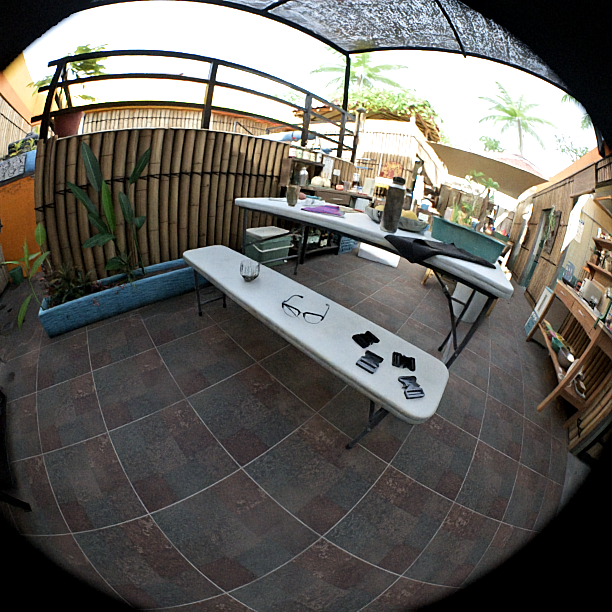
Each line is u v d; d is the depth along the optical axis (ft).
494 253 2.231
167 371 3.127
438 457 1.941
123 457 1.724
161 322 4.170
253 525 1.321
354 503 1.564
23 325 3.059
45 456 1.153
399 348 2.043
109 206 3.373
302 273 6.921
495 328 4.947
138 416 2.318
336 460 2.121
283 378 3.310
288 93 25.752
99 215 3.952
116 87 6.192
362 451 2.217
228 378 3.199
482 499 1.031
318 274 6.975
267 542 1.130
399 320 5.020
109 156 3.312
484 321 5.286
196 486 1.664
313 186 6.740
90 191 3.441
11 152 2.556
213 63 3.199
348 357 1.907
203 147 4.763
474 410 2.548
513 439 1.720
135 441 1.980
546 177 9.582
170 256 5.847
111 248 4.485
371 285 6.661
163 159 4.279
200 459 1.993
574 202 2.637
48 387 2.130
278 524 1.352
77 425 1.839
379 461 2.057
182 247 5.928
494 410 2.429
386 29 2.376
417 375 1.709
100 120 7.056
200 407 2.669
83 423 1.910
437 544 0.690
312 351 1.996
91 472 1.348
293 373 3.418
